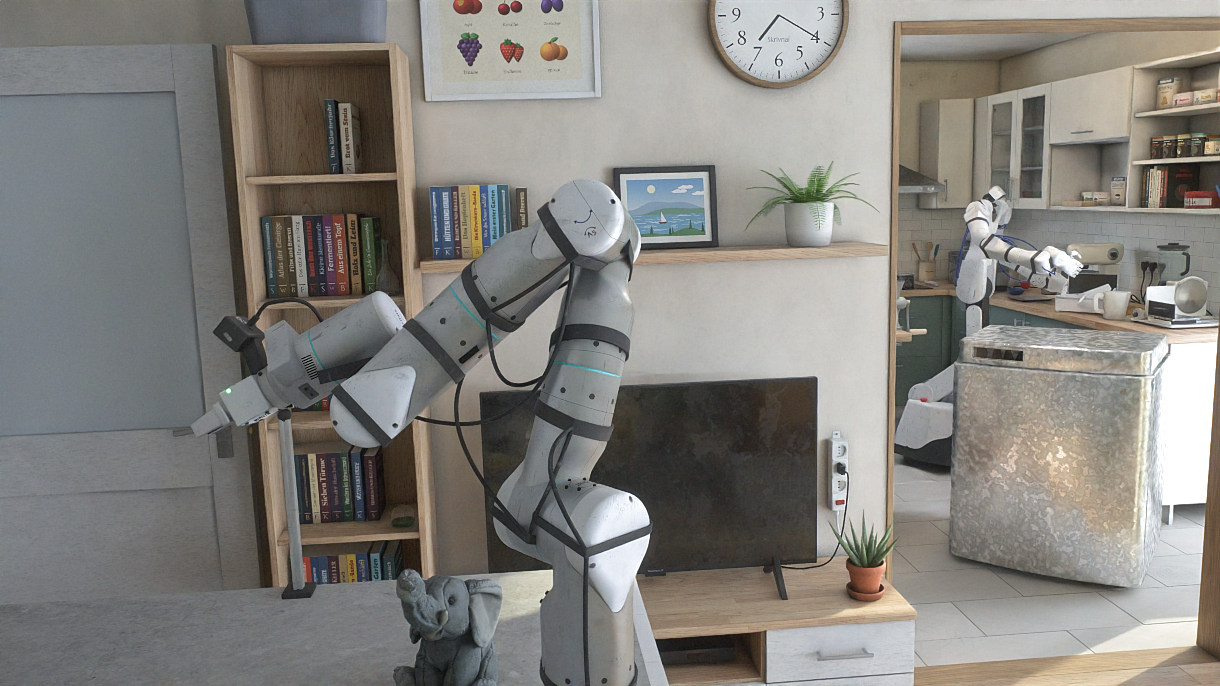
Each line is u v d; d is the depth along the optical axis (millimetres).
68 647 1820
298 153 2726
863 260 2942
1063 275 5575
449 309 1274
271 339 1398
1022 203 6148
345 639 1820
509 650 1756
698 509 2793
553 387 1296
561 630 1240
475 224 2670
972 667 3285
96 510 2709
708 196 2846
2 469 2655
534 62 2756
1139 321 4806
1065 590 3877
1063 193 5856
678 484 2776
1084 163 5839
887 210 2925
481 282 1269
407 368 1275
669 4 2775
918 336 6675
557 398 1288
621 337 1302
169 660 1756
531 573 2111
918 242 7183
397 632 1843
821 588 2824
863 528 2825
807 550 2843
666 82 2808
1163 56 5255
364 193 2759
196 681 1676
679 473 2771
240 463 2711
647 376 2936
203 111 2560
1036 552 3946
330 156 2588
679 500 2784
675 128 2830
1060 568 3903
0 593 2720
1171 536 4422
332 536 2640
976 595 3856
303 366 1381
